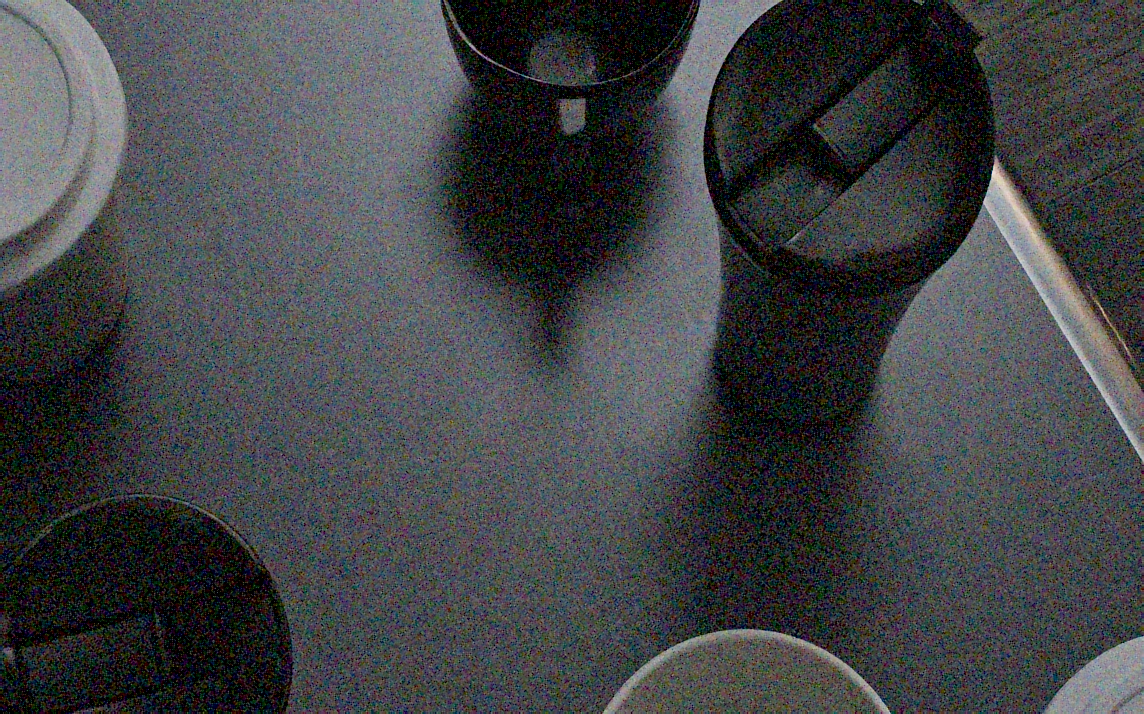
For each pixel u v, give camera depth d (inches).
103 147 31.09
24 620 27.29
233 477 34.59
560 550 34.35
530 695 33.81
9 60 31.11
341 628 34.03
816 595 34.22
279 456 34.67
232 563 27.55
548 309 35.29
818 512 34.54
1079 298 35.55
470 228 35.61
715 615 34.13
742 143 28.97
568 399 34.94
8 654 26.75
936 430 34.87
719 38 36.45
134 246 35.49
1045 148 71.15
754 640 29.64
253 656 27.53
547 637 34.02
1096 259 70.26
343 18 36.47
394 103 36.12
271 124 36.01
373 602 34.13
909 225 28.69
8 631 27.19
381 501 34.52
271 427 34.79
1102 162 71.06
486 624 34.06
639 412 34.90
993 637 34.09
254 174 35.80
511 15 35.98
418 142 35.96
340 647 33.96
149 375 34.97
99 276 32.99
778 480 34.66
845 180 29.11
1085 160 71.07
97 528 27.59
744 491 34.61
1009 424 34.91
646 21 35.71
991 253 35.59
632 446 34.77
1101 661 29.50
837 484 34.65
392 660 33.92
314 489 34.55
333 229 35.59
